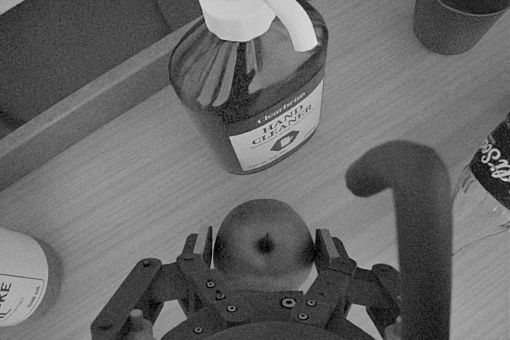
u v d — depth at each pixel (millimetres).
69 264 295
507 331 243
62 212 309
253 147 250
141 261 200
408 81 310
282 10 132
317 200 288
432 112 299
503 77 301
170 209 300
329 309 158
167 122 324
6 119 432
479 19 260
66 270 294
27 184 322
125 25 433
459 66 309
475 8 314
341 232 279
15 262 240
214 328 155
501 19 318
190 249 223
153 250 291
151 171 312
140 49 475
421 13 292
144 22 444
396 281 186
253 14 168
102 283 287
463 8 323
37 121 293
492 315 248
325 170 295
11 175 312
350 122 305
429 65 312
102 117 319
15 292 238
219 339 117
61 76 440
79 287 288
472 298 253
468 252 263
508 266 256
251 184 298
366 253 272
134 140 322
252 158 266
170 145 317
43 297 268
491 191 207
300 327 118
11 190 322
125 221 301
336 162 296
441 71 309
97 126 324
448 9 260
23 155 301
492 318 247
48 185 319
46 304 274
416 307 51
